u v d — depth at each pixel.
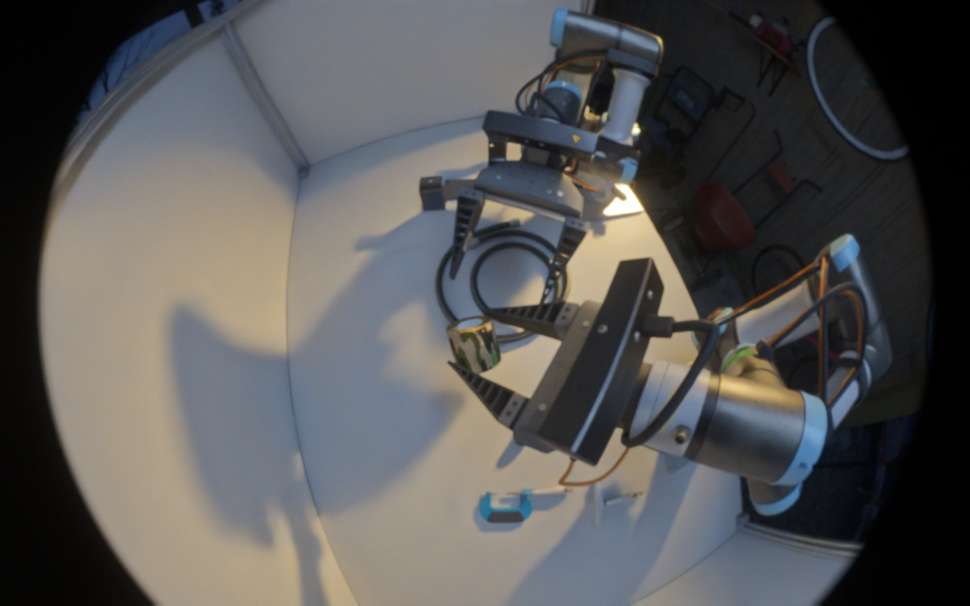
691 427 0.120
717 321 0.297
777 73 0.505
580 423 0.111
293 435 0.425
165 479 0.110
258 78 0.365
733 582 0.175
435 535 0.380
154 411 0.137
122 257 0.115
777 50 0.345
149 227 0.163
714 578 0.224
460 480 0.422
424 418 0.462
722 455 0.103
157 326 0.175
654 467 0.415
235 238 0.379
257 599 0.118
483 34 0.493
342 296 0.547
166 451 0.133
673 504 0.379
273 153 0.525
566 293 0.519
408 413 0.465
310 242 0.600
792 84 0.454
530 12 0.440
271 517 0.260
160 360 0.170
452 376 0.490
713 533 0.331
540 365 0.496
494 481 0.421
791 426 0.075
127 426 0.085
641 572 0.322
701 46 0.876
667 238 1.574
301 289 0.554
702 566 0.284
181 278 0.233
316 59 0.412
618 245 0.588
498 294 0.546
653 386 0.145
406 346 0.510
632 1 1.072
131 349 0.123
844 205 0.462
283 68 0.387
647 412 0.141
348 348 0.507
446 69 0.576
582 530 0.378
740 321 0.279
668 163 1.783
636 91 0.295
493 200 0.327
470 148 0.704
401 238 0.595
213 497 0.174
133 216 0.129
